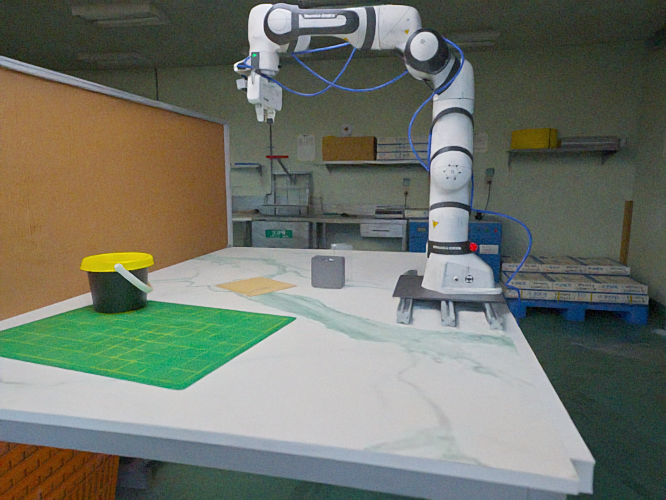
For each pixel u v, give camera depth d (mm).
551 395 787
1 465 1275
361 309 1287
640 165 4768
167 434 687
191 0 3569
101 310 1245
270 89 1434
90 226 1487
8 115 1202
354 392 788
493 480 589
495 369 884
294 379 839
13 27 4280
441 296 1281
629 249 4945
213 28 4214
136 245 1714
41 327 1137
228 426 683
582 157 4960
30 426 753
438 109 1295
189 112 2018
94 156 1495
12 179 1217
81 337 1063
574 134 4941
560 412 731
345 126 5004
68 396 783
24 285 1261
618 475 2023
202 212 2185
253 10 1369
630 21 4144
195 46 4783
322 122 5418
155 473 2027
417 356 947
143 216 1749
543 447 632
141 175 1730
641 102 4786
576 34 4474
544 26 4220
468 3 3642
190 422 695
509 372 871
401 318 1158
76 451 1553
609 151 4758
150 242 1797
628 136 4852
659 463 2113
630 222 4916
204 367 888
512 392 790
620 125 4850
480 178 5182
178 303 1345
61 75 1337
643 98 4768
